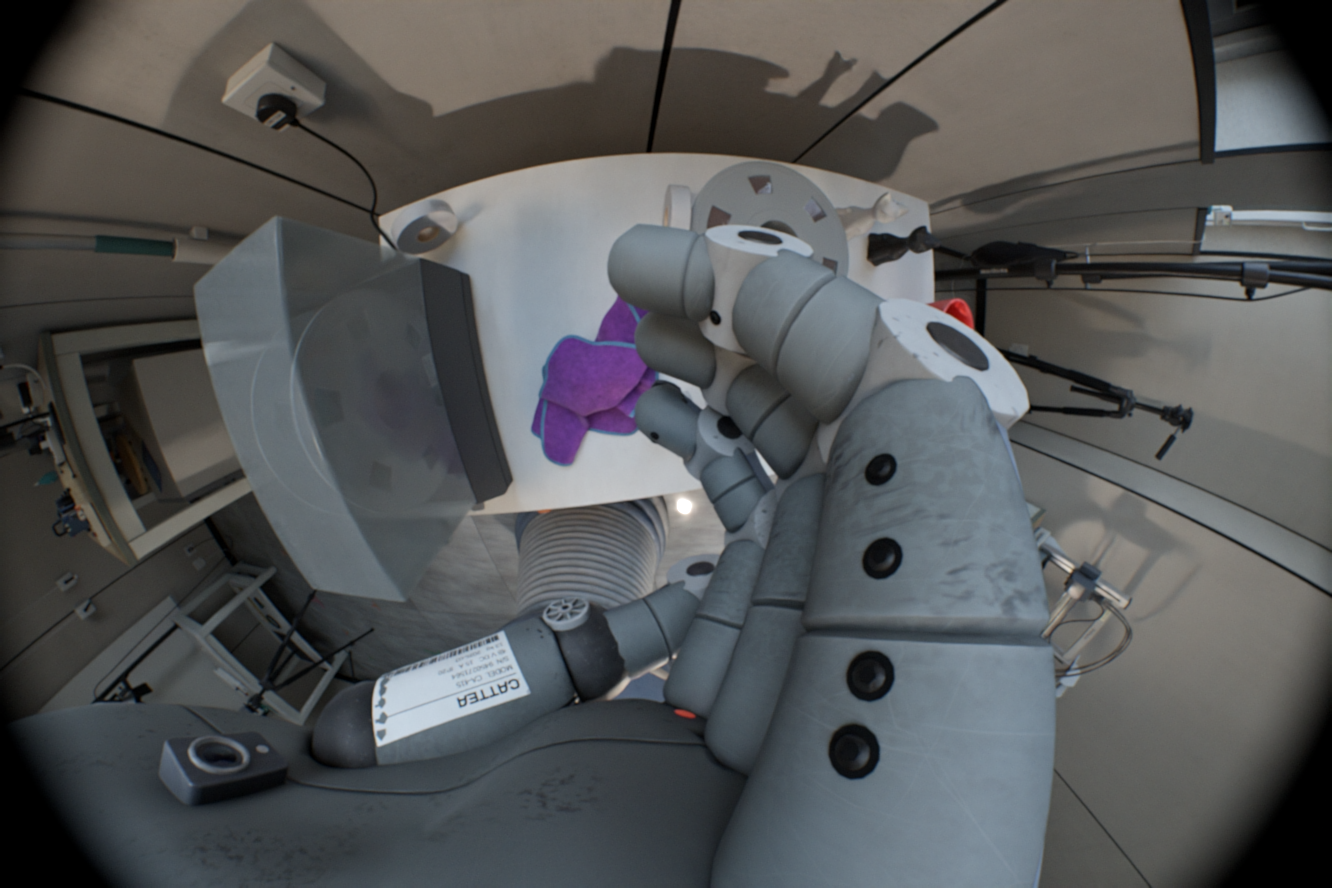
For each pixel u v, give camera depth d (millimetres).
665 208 273
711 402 97
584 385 301
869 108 267
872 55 165
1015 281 825
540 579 605
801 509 56
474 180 418
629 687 416
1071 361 626
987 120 189
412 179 334
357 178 258
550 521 773
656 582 1286
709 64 228
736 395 81
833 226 265
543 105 273
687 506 1169
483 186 253
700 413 107
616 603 598
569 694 60
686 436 106
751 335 52
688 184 290
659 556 937
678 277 58
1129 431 383
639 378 317
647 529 890
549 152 399
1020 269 331
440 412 262
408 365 213
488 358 321
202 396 292
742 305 51
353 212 335
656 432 110
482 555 1119
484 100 229
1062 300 611
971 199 452
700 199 243
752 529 84
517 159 395
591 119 330
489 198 260
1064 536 522
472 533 1078
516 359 327
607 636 78
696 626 73
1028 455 710
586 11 135
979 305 1070
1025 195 328
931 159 352
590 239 298
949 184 421
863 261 345
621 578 676
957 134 252
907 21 100
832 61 194
